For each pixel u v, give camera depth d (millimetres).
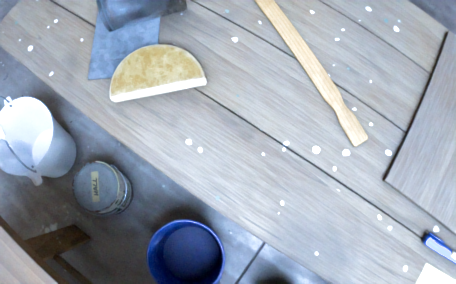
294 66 512
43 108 1089
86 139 1314
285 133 485
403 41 526
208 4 542
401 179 457
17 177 1274
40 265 502
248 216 457
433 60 517
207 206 1247
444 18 1468
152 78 477
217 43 523
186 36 526
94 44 524
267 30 528
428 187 453
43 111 1140
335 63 514
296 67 512
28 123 1193
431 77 501
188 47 521
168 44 523
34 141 1279
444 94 492
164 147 482
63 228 1145
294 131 486
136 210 1243
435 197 449
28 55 525
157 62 483
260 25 531
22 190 1260
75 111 1345
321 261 439
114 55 517
